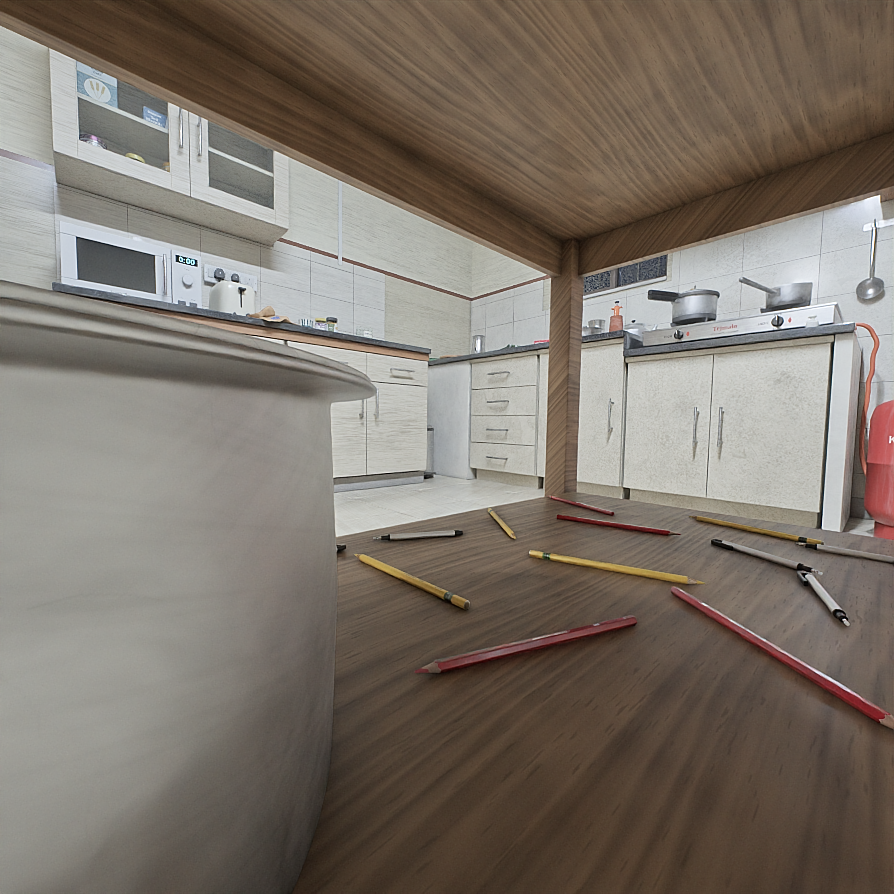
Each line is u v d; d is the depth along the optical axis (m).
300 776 0.121
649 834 0.151
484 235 0.736
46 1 0.352
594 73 0.471
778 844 0.148
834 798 0.167
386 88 0.497
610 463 2.051
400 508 1.833
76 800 0.065
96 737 0.067
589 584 0.388
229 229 2.170
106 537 0.068
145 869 0.075
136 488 0.072
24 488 0.060
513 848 0.145
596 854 0.144
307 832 0.129
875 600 0.362
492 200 0.742
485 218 0.736
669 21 0.409
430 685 0.235
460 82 0.486
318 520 0.132
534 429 2.390
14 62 1.661
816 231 1.861
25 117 1.690
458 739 0.195
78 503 0.065
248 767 0.096
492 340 3.339
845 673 0.253
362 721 0.206
